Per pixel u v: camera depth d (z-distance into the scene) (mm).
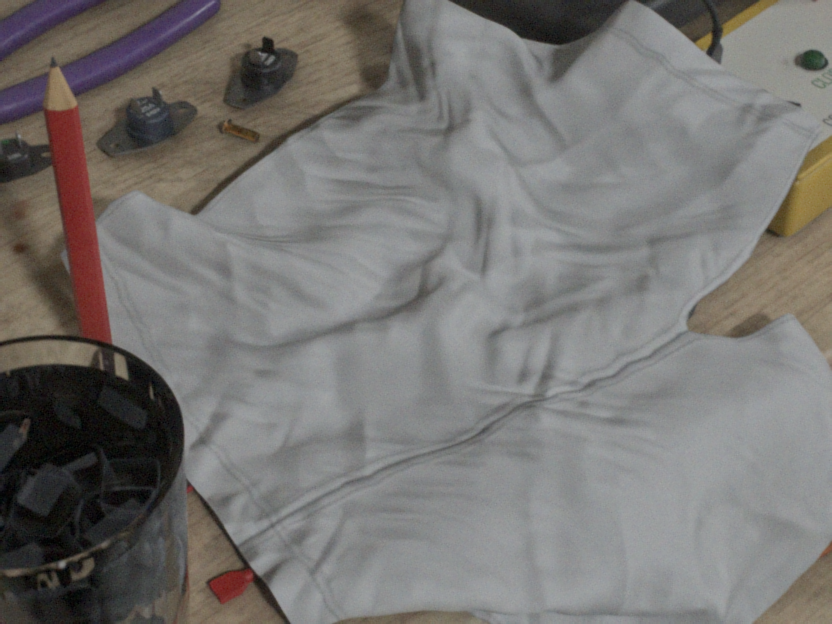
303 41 947
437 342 754
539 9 920
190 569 699
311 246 802
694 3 948
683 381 749
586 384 751
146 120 872
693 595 708
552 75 844
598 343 765
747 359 757
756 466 740
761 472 743
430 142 836
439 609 675
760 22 891
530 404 733
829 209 857
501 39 849
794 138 810
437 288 781
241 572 693
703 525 726
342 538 691
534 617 694
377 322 766
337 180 844
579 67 829
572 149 845
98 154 878
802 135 811
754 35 883
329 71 929
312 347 762
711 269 806
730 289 817
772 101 825
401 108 866
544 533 695
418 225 824
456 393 741
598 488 704
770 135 812
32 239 834
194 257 785
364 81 924
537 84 836
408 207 827
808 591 1581
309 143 858
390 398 751
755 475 741
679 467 718
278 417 751
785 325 773
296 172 846
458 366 749
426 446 729
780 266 828
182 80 922
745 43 878
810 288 818
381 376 755
